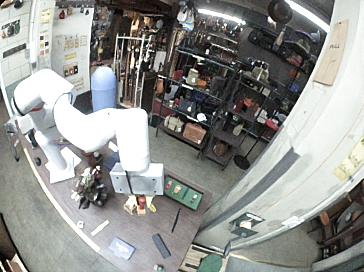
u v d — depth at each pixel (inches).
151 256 19.09
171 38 133.17
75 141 8.65
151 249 20.13
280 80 104.92
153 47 123.44
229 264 45.53
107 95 76.66
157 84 86.95
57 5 24.83
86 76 80.17
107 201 24.50
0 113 54.93
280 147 16.85
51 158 19.90
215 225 29.00
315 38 36.55
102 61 226.50
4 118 55.22
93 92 72.57
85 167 28.20
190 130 84.90
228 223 26.47
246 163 99.57
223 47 118.99
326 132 9.75
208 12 88.87
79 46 59.58
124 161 11.58
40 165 22.86
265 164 19.53
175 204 28.58
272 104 121.65
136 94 84.93
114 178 12.57
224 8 73.13
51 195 19.72
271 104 122.04
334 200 12.16
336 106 7.90
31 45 22.84
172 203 28.58
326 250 42.14
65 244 32.69
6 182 31.07
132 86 85.20
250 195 19.25
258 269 43.27
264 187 17.29
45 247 26.10
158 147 90.52
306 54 41.86
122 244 18.78
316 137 10.68
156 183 13.02
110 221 21.71
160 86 86.70
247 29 91.47
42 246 25.47
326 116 9.06
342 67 5.88
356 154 7.87
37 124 13.79
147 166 12.67
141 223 23.48
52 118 16.33
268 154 20.05
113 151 34.39
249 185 21.72
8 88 30.28
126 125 10.26
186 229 24.83
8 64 22.64
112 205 24.27
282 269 41.77
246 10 68.46
